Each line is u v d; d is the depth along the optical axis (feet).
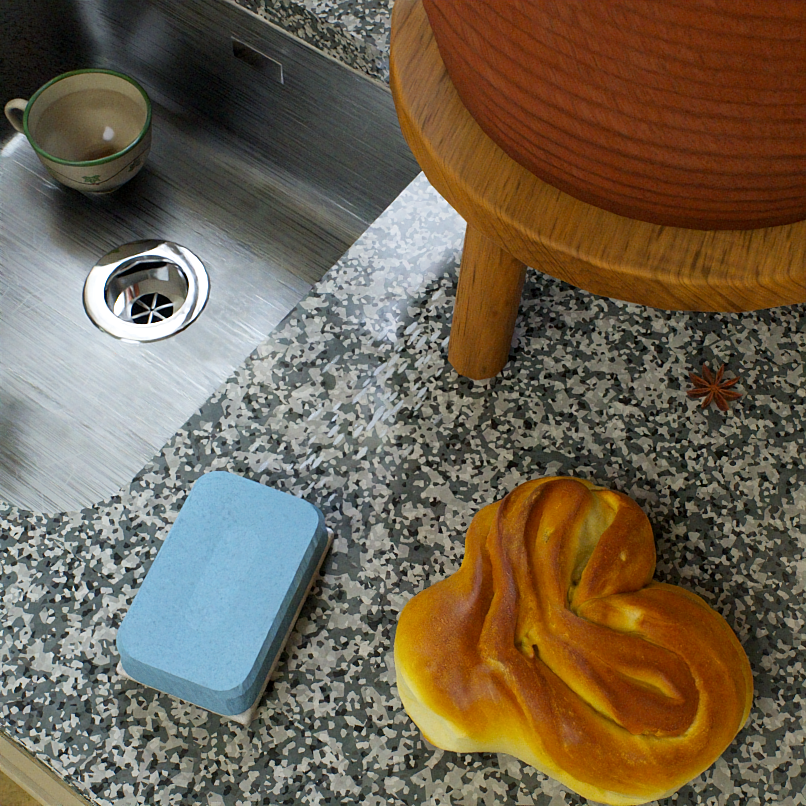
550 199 1.799
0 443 2.826
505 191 1.805
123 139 3.218
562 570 1.901
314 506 2.005
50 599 2.021
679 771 1.787
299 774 1.891
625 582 1.896
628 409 2.210
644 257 1.751
